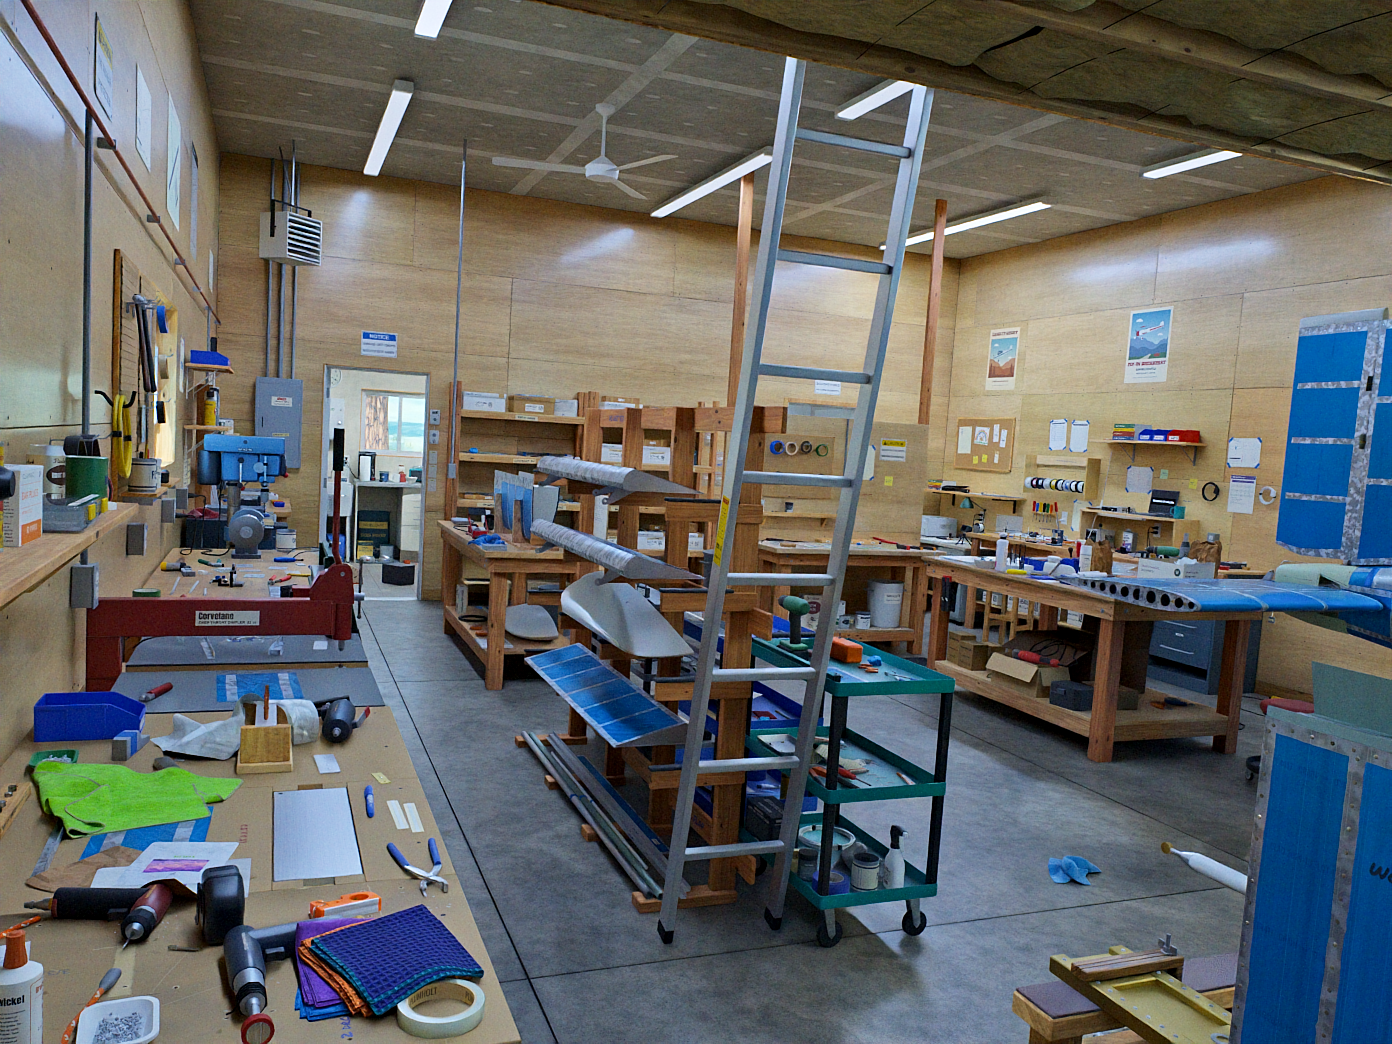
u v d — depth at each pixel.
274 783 1.974
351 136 7.891
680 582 4.158
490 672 6.409
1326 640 7.245
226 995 1.247
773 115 6.759
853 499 3.067
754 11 2.390
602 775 4.824
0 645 1.994
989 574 6.472
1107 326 9.231
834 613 3.166
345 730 2.230
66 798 1.748
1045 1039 1.802
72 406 2.637
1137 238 8.935
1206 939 3.606
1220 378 8.113
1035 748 5.883
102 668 2.780
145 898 1.396
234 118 7.605
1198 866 1.680
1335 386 4.925
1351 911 1.374
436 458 9.467
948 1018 2.994
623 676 4.460
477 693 6.326
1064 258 9.759
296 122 7.605
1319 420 5.000
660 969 3.169
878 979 3.191
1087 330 9.458
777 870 3.442
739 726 3.622
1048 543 8.957
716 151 7.677
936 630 7.086
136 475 3.374
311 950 1.299
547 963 3.163
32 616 2.256
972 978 3.234
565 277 9.724
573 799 4.422
